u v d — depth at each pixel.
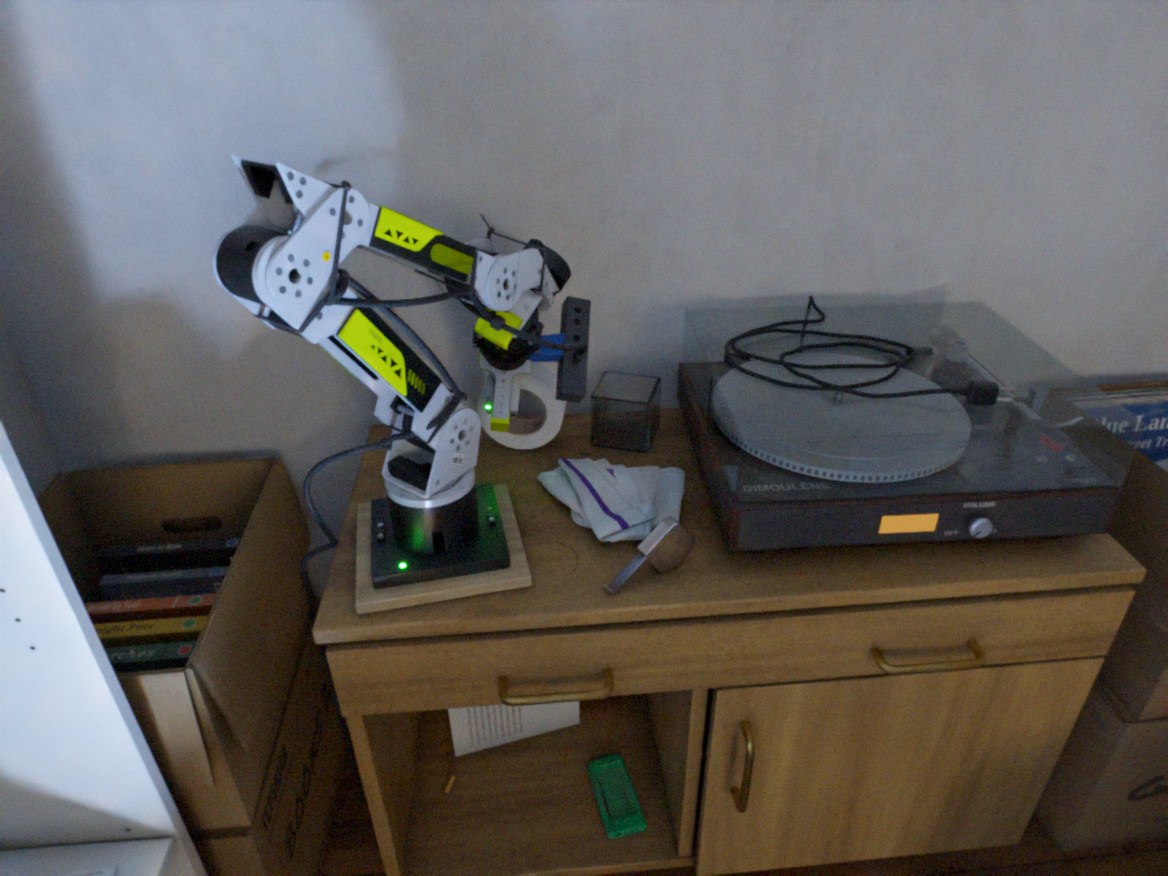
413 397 0.727
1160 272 1.155
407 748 1.118
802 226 1.071
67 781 0.740
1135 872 1.168
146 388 1.106
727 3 0.924
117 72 0.903
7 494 0.577
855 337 0.964
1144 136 1.048
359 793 1.042
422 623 0.778
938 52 0.972
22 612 0.634
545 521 0.917
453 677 0.808
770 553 0.862
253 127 0.946
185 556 1.125
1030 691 0.904
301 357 1.103
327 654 0.776
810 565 0.844
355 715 0.824
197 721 0.807
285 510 1.101
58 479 1.081
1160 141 1.054
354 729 0.862
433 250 0.691
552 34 0.924
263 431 1.157
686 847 1.041
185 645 0.961
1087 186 1.077
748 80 0.969
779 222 1.065
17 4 0.860
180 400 1.120
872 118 1.006
